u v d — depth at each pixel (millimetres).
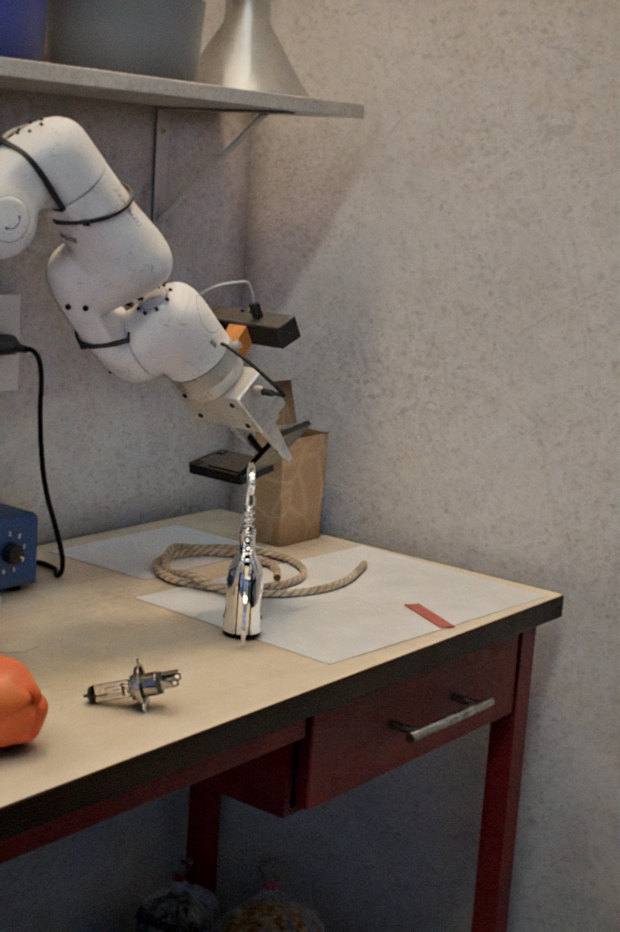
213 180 2117
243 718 1387
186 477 2180
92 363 1990
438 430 2023
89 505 2031
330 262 2103
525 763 1997
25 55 1540
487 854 1921
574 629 1928
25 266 1869
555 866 1986
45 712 1257
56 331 1929
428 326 2014
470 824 2063
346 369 2107
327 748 1552
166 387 2113
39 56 1570
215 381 1557
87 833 2142
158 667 1501
